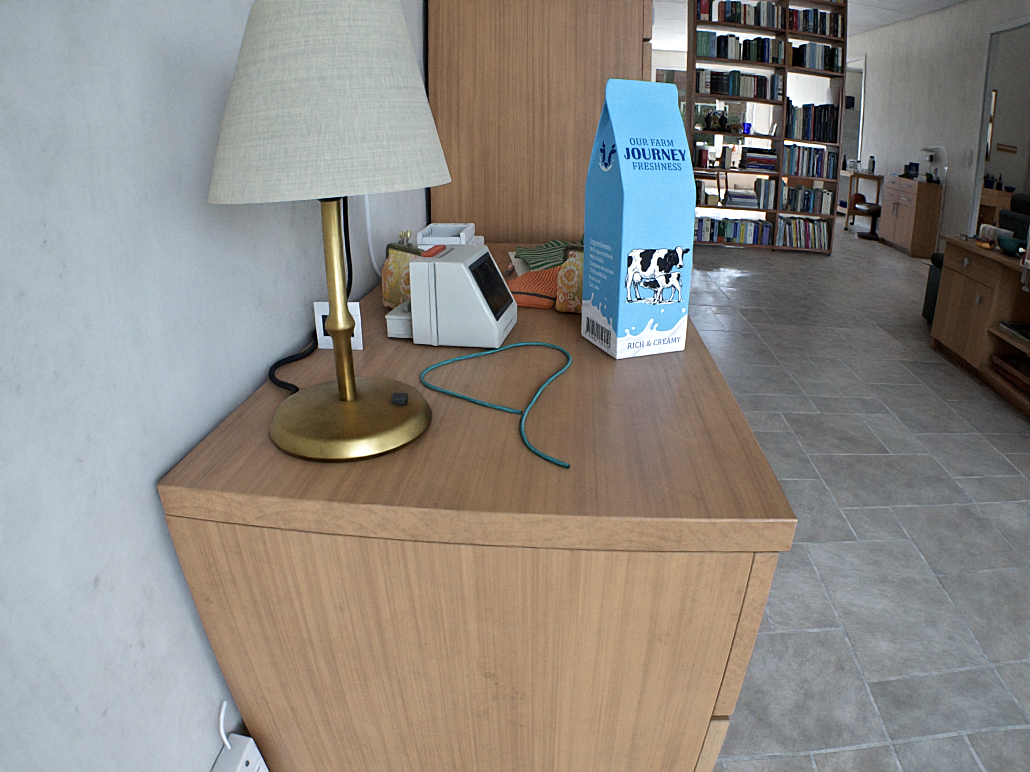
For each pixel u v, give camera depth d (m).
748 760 0.960
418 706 0.452
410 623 0.415
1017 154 5.548
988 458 1.921
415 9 1.014
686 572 0.382
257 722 0.486
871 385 2.547
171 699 0.400
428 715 0.455
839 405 2.355
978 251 2.461
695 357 0.623
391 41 0.349
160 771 0.369
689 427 0.479
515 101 1.117
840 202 7.394
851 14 5.954
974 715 0.970
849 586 1.379
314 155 0.332
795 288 4.146
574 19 1.049
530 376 0.574
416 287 0.624
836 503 1.720
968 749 0.903
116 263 0.353
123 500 0.367
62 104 0.280
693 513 0.372
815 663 1.163
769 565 0.379
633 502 0.384
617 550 0.380
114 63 0.317
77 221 0.309
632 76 1.084
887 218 6.129
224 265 0.497
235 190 0.340
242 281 0.531
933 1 4.774
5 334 0.259
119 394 0.364
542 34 1.064
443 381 0.562
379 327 0.709
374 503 0.381
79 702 0.300
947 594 1.311
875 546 1.517
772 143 5.298
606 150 0.574
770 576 0.382
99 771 0.308
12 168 0.252
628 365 0.601
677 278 0.605
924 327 3.397
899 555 1.472
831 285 4.285
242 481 0.398
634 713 0.439
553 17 1.050
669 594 0.390
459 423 0.485
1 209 0.249
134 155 0.356
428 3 1.050
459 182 1.184
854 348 3.000
